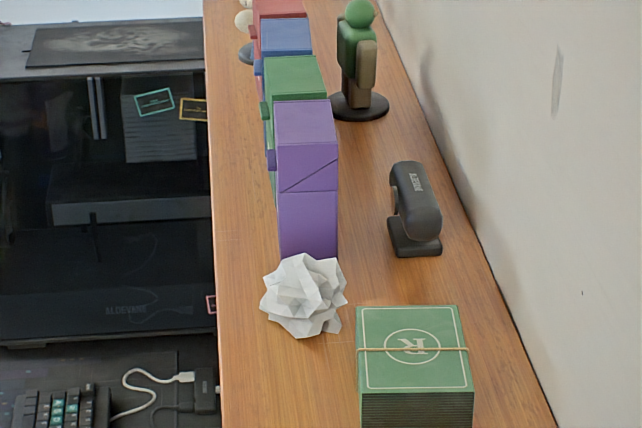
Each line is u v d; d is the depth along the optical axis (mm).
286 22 1026
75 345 1856
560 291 689
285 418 714
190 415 1704
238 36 1271
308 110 866
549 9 679
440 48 1006
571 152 653
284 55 971
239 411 721
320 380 747
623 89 564
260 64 1016
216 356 1828
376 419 694
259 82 1094
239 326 799
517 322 795
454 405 690
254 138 1052
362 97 1079
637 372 567
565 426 694
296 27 1015
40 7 3643
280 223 846
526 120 743
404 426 697
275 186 930
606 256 603
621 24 562
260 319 806
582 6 618
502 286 832
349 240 896
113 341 1865
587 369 646
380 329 740
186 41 1718
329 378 748
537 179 725
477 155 888
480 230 892
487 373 751
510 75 776
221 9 1345
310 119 852
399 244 871
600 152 603
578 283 653
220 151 1030
